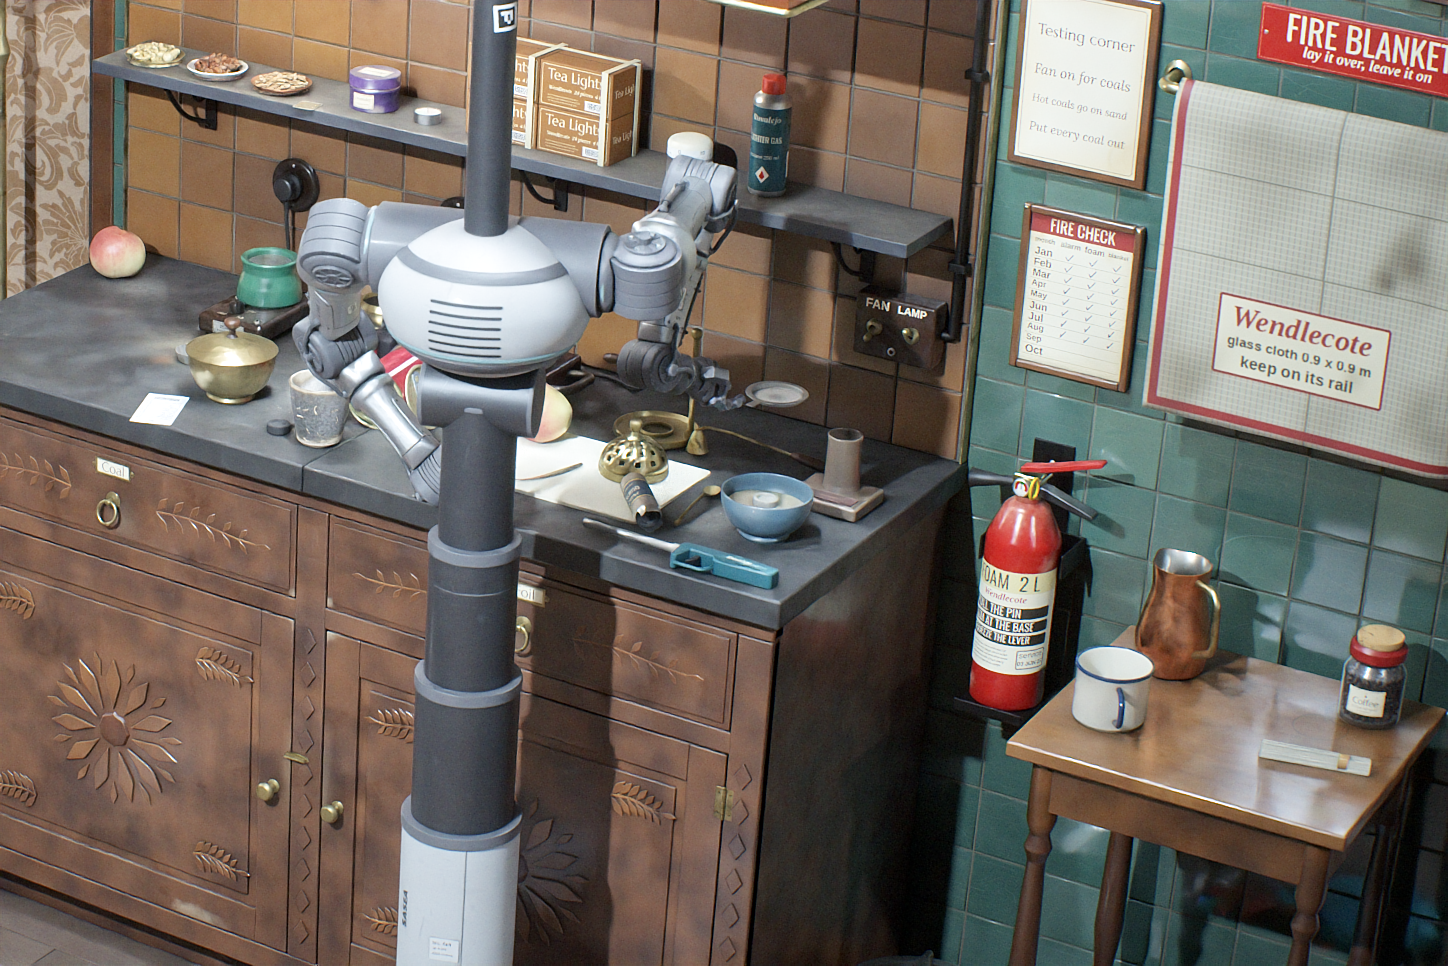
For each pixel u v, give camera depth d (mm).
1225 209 4352
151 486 4885
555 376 4902
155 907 5113
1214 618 4412
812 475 4654
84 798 5135
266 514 4782
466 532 4219
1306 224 4294
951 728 4896
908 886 5009
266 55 5232
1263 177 4310
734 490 4538
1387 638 4342
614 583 4455
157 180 5414
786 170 4714
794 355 4859
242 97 5091
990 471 4751
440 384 4171
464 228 4106
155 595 4941
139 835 5093
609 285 4096
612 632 4510
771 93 4673
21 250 5641
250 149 5295
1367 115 4304
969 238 4654
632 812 4573
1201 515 4587
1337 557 4489
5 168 5407
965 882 4952
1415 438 4274
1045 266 4611
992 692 4686
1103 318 4582
